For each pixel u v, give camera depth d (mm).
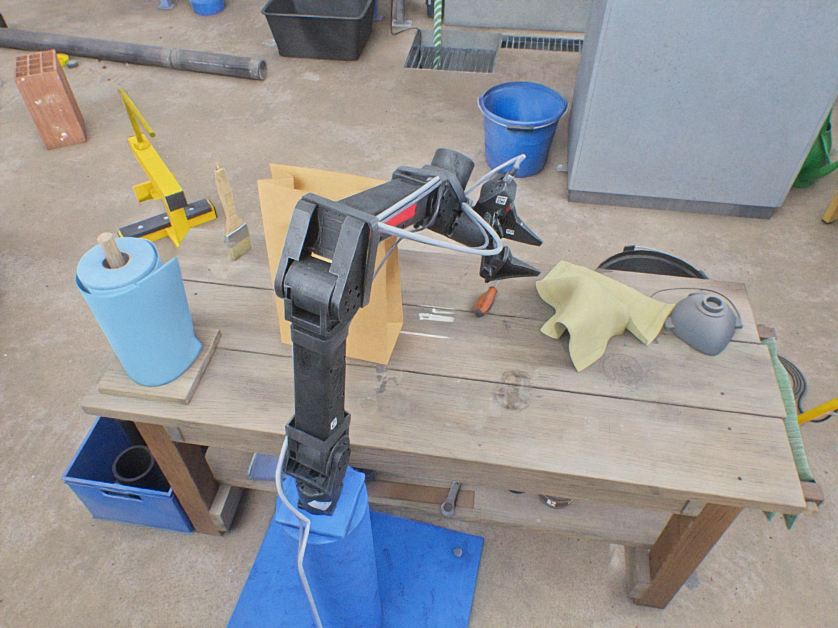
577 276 1144
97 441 1463
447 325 1190
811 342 1826
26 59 2502
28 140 2632
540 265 1298
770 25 1755
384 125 2666
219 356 1148
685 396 1072
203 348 1138
